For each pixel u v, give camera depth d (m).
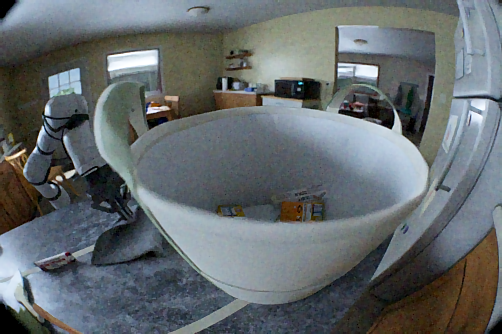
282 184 0.464
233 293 0.202
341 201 0.365
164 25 2.137
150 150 0.230
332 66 2.097
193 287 0.260
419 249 0.461
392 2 0.961
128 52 2.305
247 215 0.454
